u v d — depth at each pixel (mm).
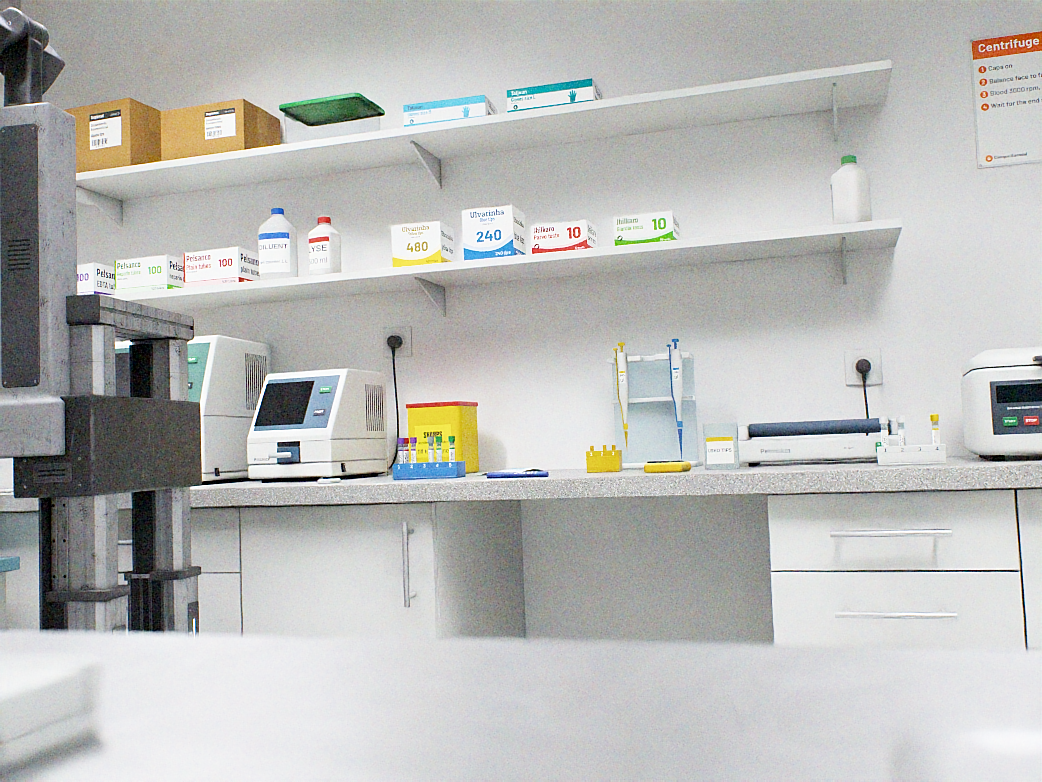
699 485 1860
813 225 2454
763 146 2498
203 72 2987
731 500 2478
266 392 2490
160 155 2901
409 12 2800
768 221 2486
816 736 220
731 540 2474
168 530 1950
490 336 2683
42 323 1679
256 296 2757
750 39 2521
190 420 2003
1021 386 1858
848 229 2197
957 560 1763
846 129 2442
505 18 2715
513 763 210
